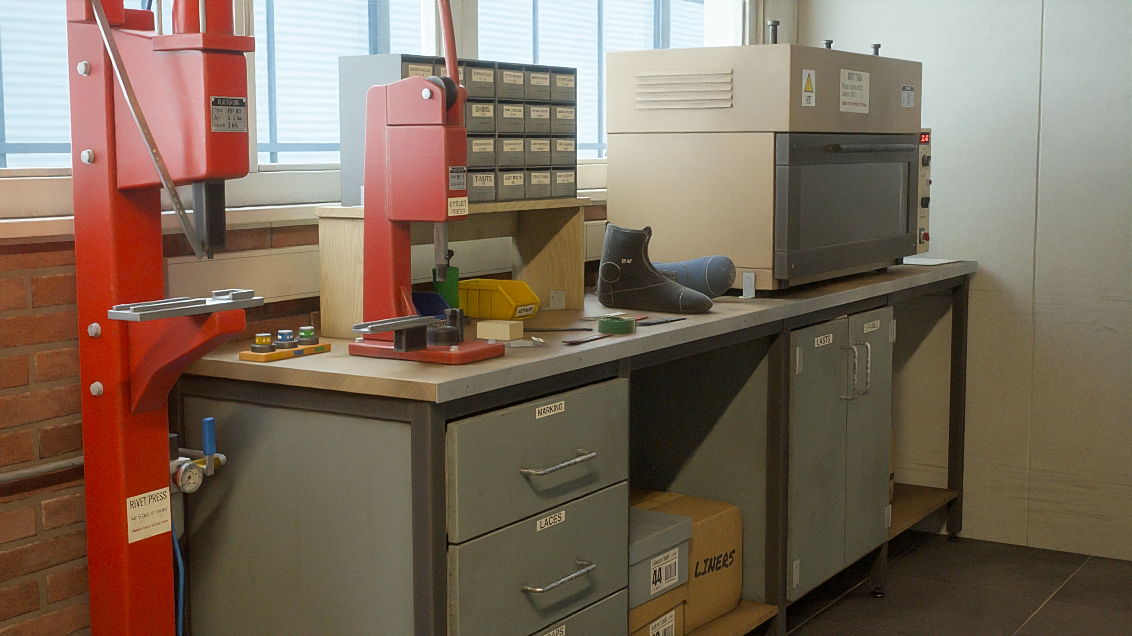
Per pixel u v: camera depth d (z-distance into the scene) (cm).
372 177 255.9
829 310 366.6
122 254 218.7
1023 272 455.8
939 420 474.9
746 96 347.2
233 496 255.6
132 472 222.7
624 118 365.5
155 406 225.0
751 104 346.7
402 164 251.6
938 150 466.5
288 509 248.8
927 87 466.4
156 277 224.5
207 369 253.0
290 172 290.6
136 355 219.6
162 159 207.5
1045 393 455.8
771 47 342.5
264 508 251.9
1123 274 439.9
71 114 219.2
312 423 244.0
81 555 248.5
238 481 254.6
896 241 408.4
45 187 241.6
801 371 348.3
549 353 258.2
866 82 381.2
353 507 240.9
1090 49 438.8
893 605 404.4
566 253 327.7
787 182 344.1
